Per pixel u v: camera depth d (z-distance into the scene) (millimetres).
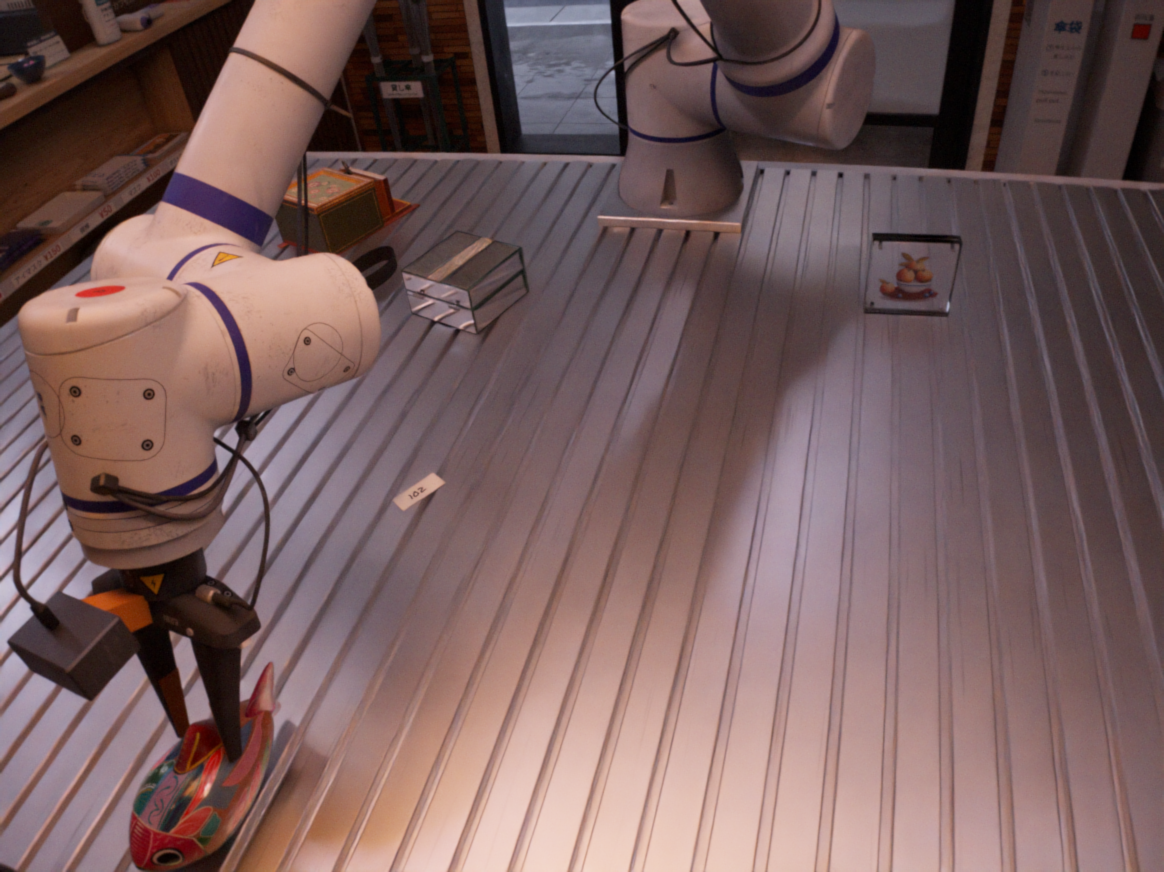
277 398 584
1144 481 829
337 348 603
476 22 2818
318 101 679
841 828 608
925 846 590
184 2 2229
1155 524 786
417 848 627
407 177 1555
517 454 954
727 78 1073
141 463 503
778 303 1129
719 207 1306
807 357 1036
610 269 1236
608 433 966
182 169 648
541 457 946
